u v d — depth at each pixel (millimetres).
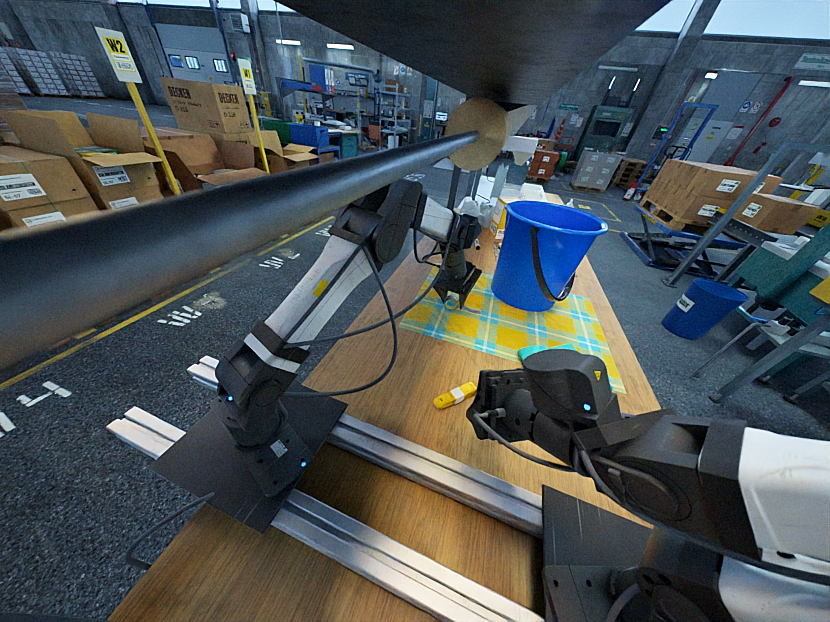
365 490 403
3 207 1308
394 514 383
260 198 111
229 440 397
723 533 179
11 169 1301
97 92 14713
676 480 191
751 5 8086
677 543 237
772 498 158
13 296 56
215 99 2565
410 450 417
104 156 1578
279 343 320
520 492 385
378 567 308
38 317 59
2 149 1457
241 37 12677
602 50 257
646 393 609
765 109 9052
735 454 176
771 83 8713
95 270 67
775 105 8940
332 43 11714
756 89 8873
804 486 150
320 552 344
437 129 11753
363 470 425
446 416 514
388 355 625
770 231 2450
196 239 88
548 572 307
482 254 1133
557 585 301
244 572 323
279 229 122
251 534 351
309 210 138
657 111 9550
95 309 69
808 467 154
